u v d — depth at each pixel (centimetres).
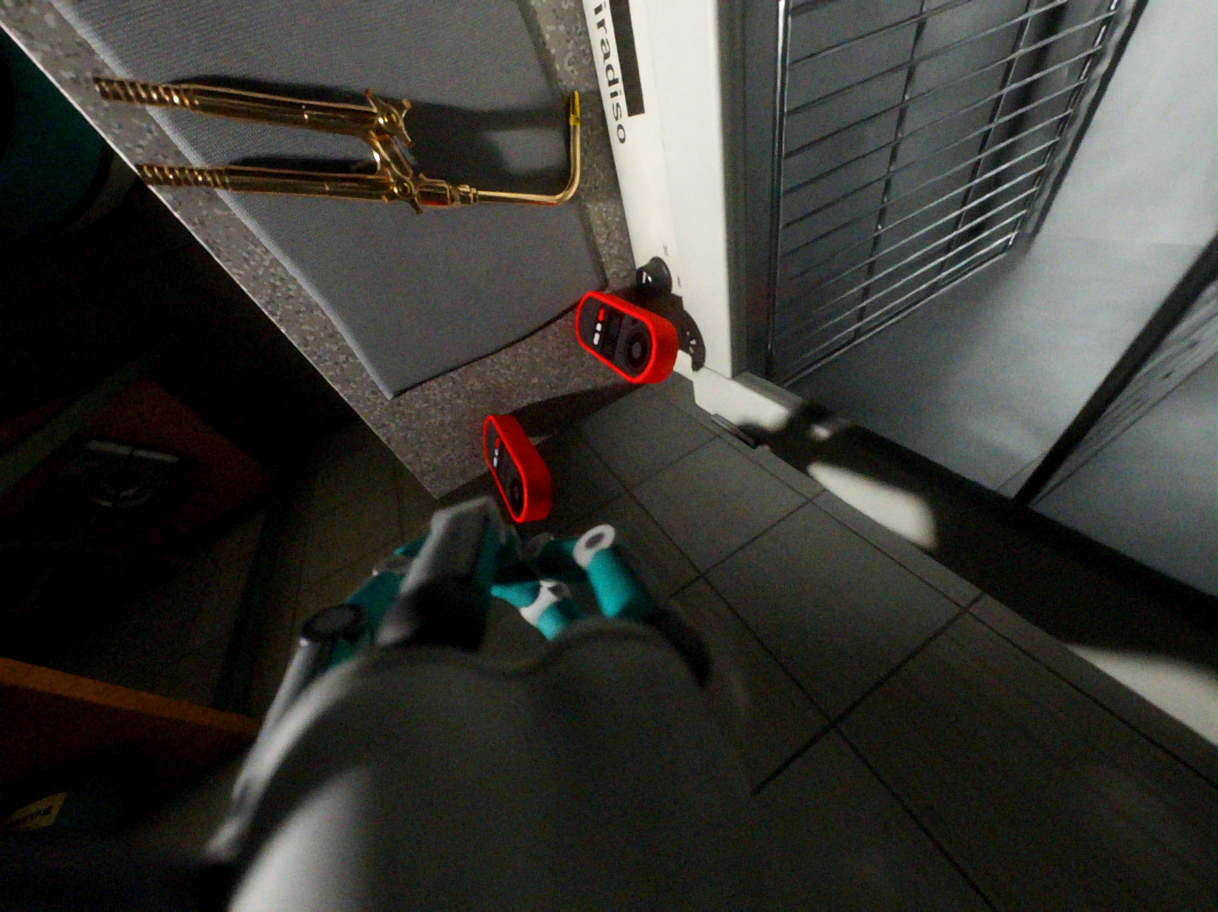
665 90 18.1
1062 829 29.7
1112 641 13.6
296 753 5.2
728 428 28.3
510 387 33.8
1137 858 27.9
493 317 29.9
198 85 17.4
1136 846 28.3
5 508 69.8
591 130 26.5
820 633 43.3
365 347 26.9
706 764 6.1
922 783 33.2
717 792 5.9
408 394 30.0
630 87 22.6
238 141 19.4
